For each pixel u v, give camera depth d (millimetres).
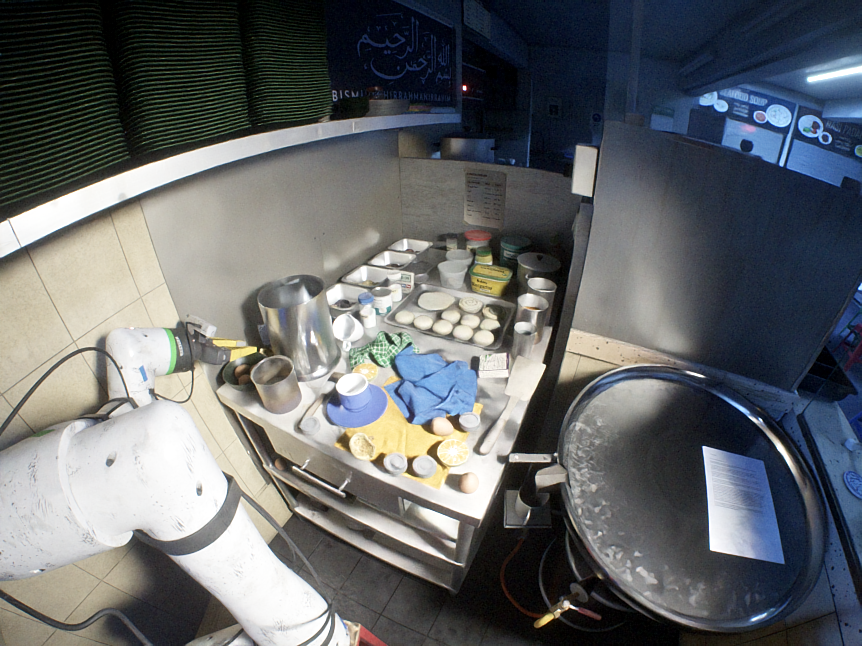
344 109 826
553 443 1367
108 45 293
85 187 309
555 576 975
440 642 1027
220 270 894
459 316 1208
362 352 1071
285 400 866
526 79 3362
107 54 276
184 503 233
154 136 395
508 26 2387
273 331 901
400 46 1274
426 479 733
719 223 679
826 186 472
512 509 780
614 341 1005
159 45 328
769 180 553
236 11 417
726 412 790
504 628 1057
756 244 648
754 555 461
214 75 445
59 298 489
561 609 574
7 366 403
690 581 460
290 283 1013
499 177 1420
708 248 728
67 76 240
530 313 1032
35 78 210
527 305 1117
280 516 1396
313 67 627
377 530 1006
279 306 1026
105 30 278
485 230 1595
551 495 1545
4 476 153
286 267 1140
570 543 897
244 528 297
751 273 691
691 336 875
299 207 1110
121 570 673
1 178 217
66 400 534
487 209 1531
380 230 1609
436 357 1051
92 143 308
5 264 371
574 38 2558
